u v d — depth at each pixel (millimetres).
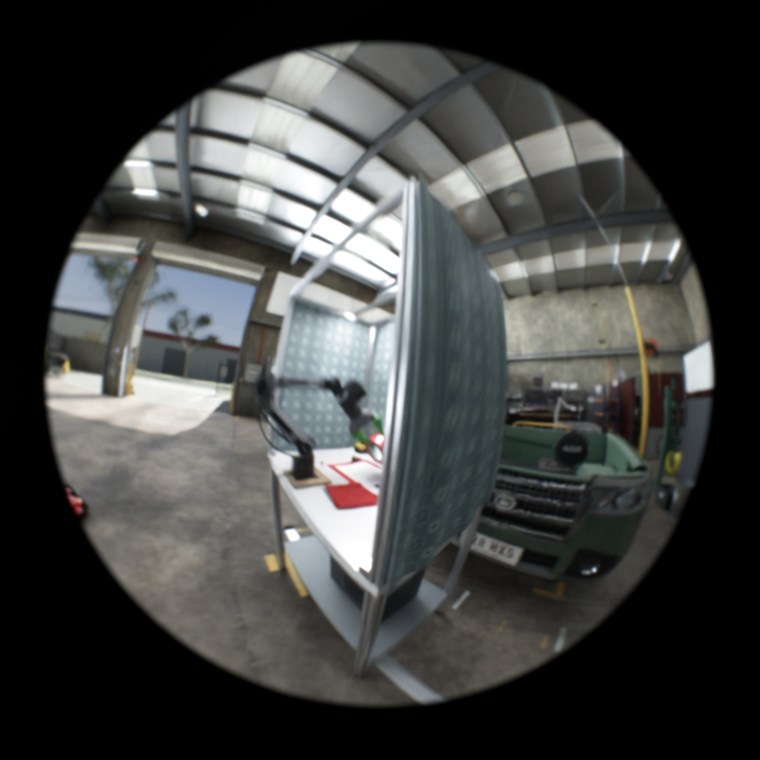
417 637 355
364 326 1298
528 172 1958
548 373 5952
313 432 1025
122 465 758
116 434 1104
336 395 678
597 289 4190
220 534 810
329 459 908
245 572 594
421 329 241
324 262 635
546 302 6101
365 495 573
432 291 276
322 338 1078
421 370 237
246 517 1122
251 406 5515
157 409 3012
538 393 6182
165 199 2082
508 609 404
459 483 362
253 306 5550
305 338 1014
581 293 4795
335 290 7696
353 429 702
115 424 1287
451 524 356
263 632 260
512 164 1977
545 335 6148
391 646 250
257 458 2437
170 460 1404
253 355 5607
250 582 537
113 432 1086
